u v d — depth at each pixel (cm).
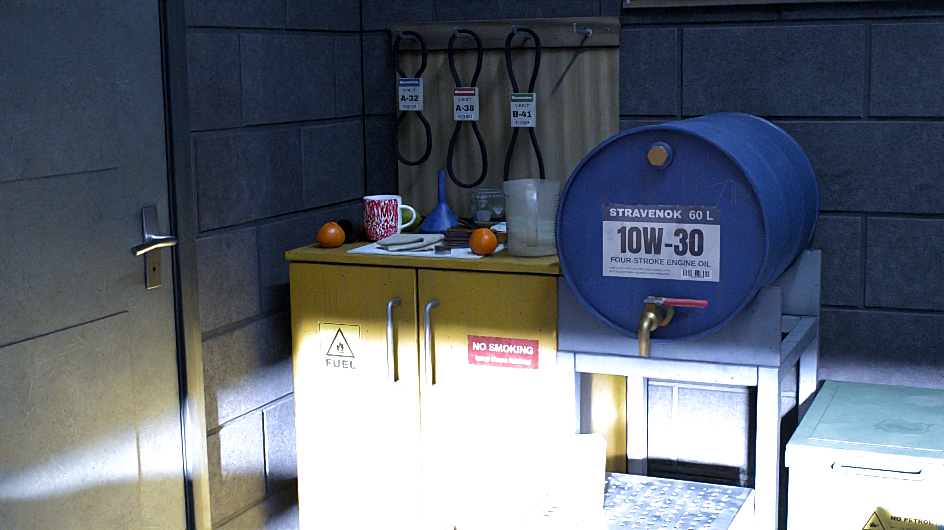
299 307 267.3
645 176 221.9
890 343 268.0
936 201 259.9
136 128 230.2
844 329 271.3
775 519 225.7
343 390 266.1
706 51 274.0
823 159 267.7
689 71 276.1
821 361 274.3
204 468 252.1
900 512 214.5
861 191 265.6
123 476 231.0
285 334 281.1
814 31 264.4
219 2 251.9
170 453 244.2
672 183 220.2
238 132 261.2
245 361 266.8
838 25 262.3
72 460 218.1
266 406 276.1
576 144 287.8
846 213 268.0
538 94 289.6
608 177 224.6
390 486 265.1
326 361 266.6
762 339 222.3
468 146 298.4
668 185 220.5
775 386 221.3
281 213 277.1
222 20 253.2
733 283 218.6
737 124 248.1
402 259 255.4
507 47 284.6
